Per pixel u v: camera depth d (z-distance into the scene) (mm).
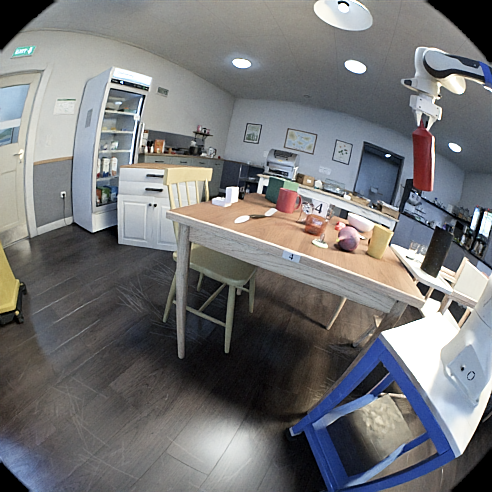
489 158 1150
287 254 509
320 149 4116
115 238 1986
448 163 2702
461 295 469
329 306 1605
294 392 865
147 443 502
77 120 1559
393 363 310
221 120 4333
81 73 1172
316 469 467
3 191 1031
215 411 723
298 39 1350
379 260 583
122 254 1732
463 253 2119
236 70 2650
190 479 402
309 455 540
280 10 849
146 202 1752
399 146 3250
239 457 531
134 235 1873
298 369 1006
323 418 549
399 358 297
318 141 4063
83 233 1937
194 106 3339
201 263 947
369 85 1862
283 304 1541
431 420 159
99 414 533
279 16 960
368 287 446
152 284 1453
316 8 383
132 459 410
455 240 2600
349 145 3789
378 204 2694
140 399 681
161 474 391
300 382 925
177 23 1141
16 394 339
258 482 423
